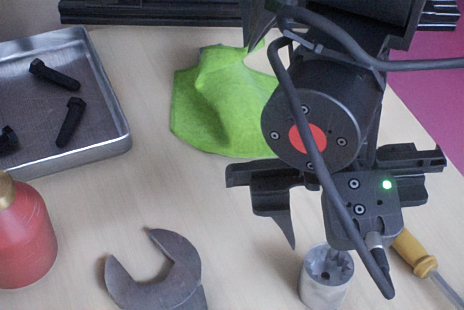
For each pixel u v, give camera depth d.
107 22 0.840
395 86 1.962
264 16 0.697
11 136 0.691
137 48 0.819
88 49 0.802
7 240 0.545
